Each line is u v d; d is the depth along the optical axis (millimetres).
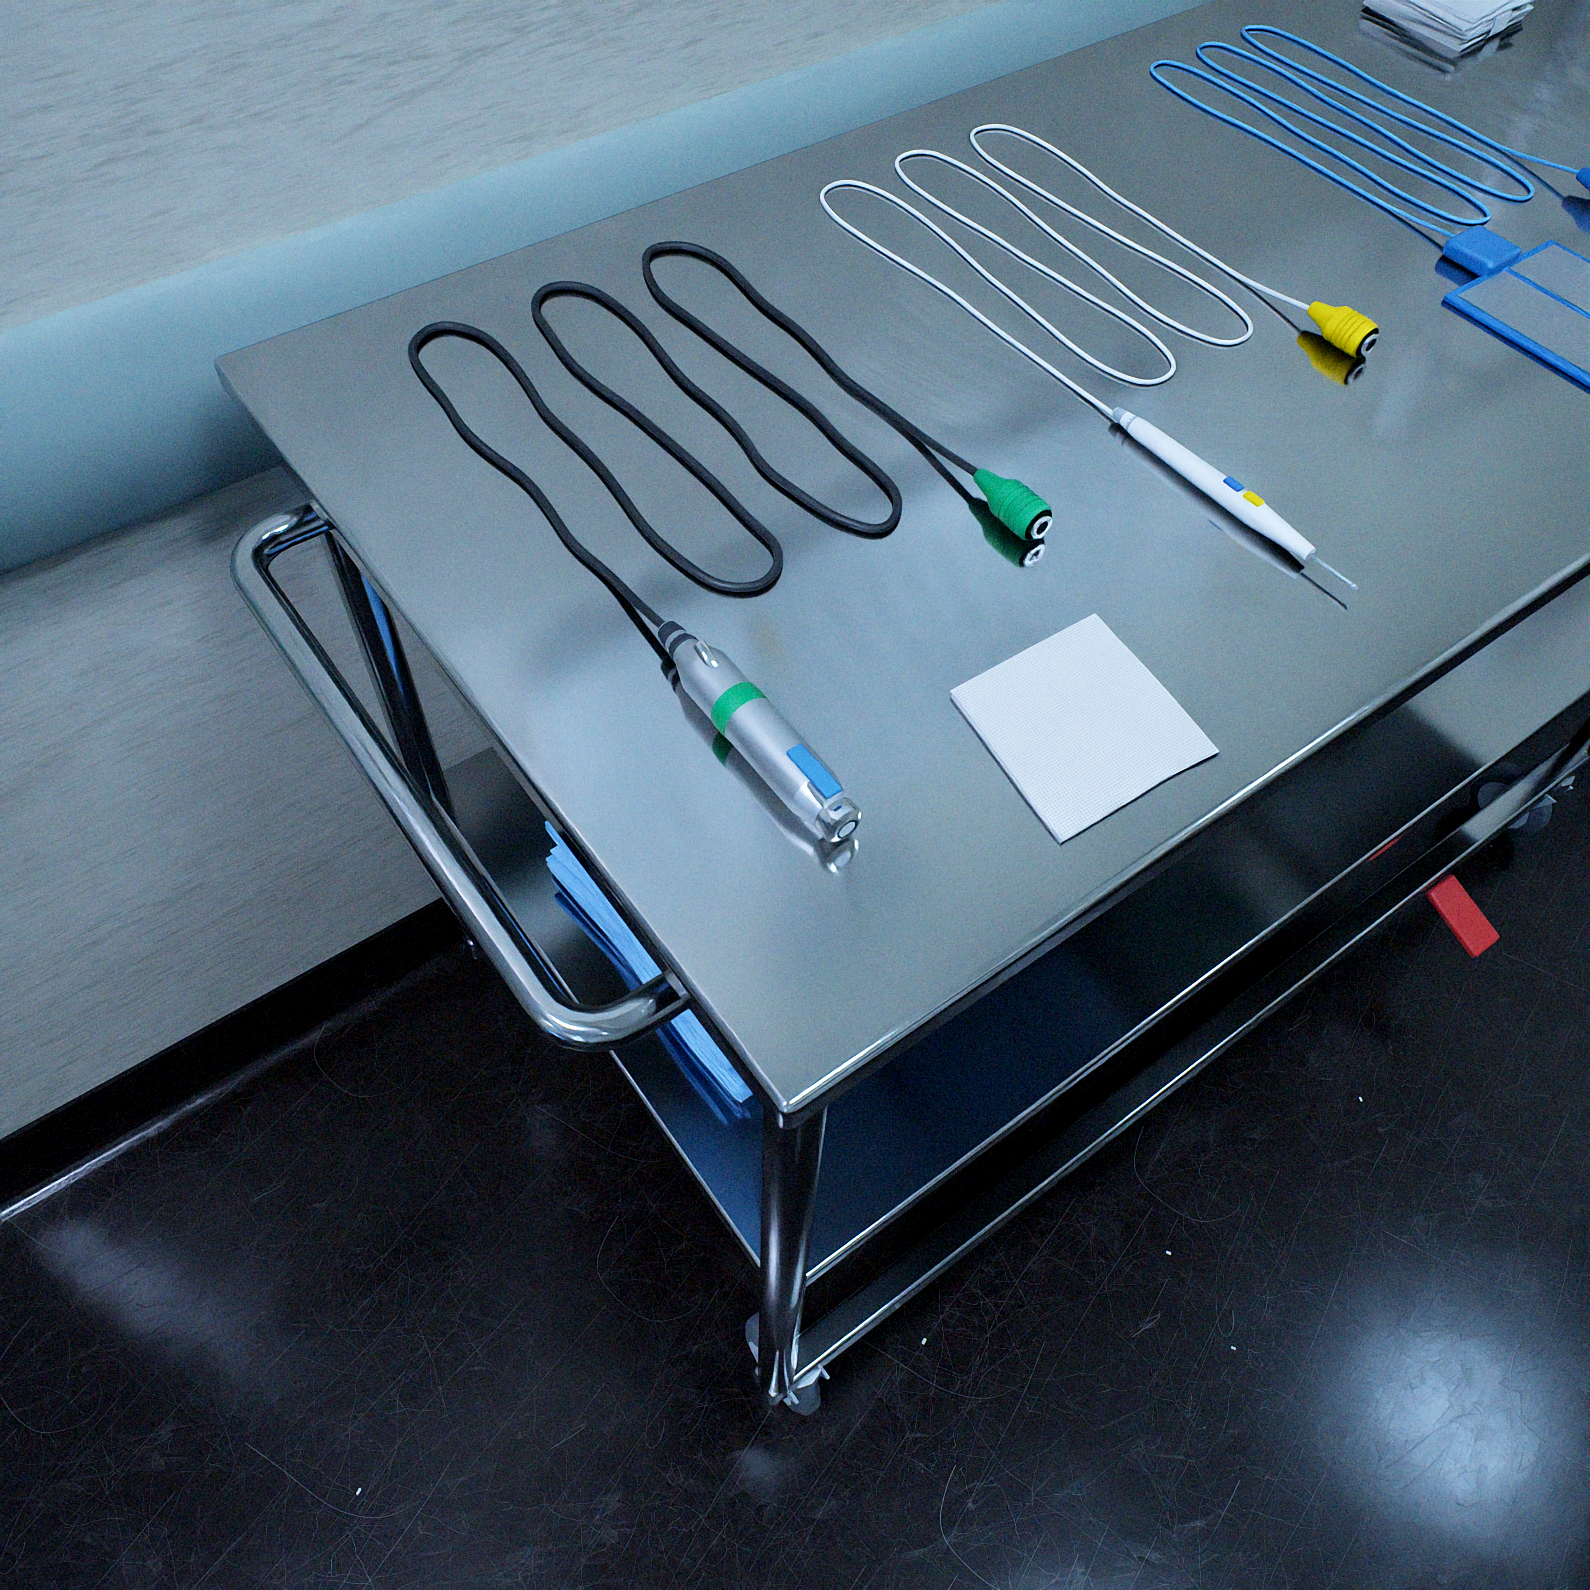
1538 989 1531
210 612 1003
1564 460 778
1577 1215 1374
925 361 817
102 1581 1147
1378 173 964
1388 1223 1364
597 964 1045
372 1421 1228
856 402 792
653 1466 1212
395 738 1074
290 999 1397
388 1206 1346
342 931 1378
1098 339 835
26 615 912
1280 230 916
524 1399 1242
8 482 817
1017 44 1079
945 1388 1258
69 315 788
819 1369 1138
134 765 1059
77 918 1135
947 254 887
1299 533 734
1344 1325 1303
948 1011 563
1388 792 1168
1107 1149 1402
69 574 910
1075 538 727
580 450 754
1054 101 1014
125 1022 1266
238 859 1207
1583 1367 1285
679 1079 990
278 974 1361
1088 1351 1282
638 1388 1251
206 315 823
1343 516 744
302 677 722
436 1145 1385
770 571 698
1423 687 690
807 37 978
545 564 704
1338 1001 1514
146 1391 1237
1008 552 719
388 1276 1305
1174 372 817
